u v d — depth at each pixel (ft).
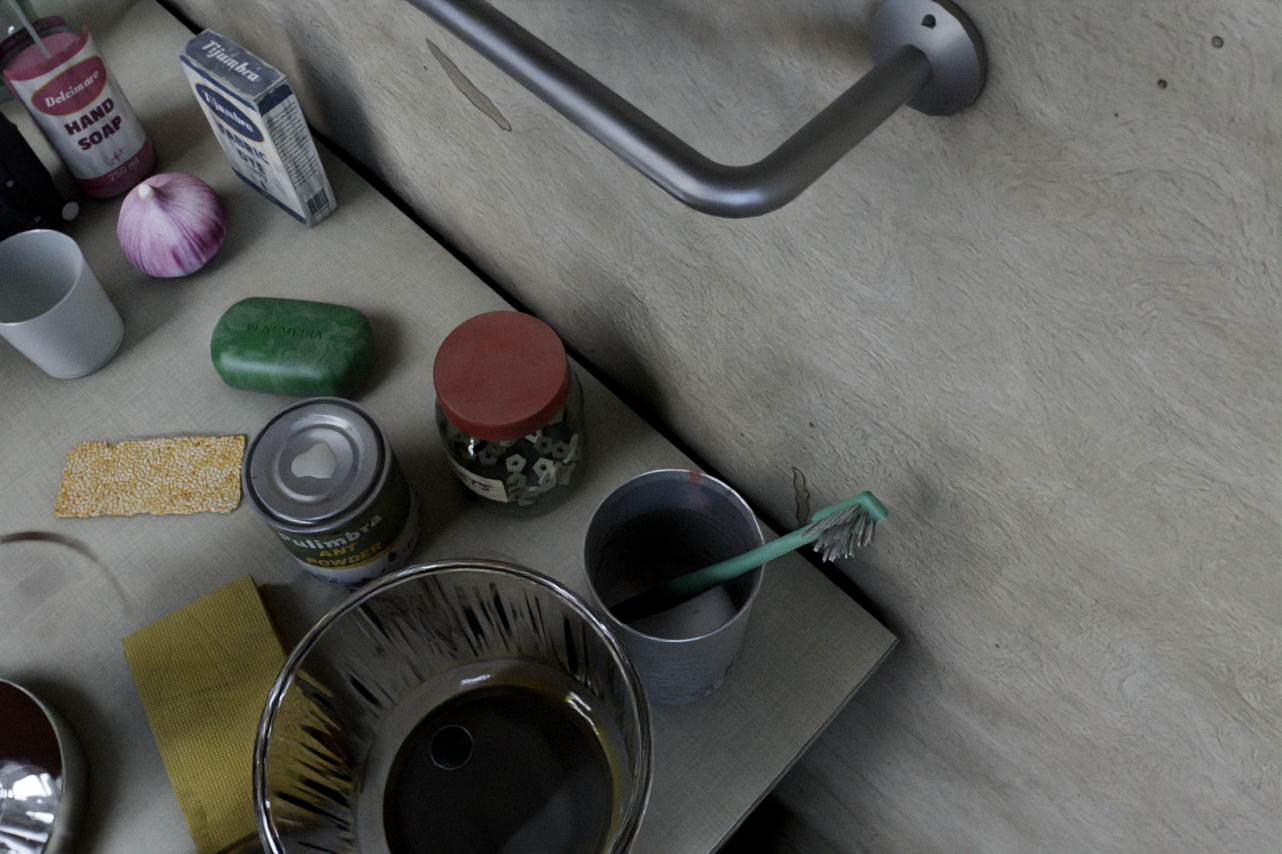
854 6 0.893
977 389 1.127
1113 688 1.327
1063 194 0.860
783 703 1.602
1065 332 0.968
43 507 1.766
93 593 1.692
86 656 1.642
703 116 1.166
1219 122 0.711
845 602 1.678
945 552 1.422
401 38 1.611
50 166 2.132
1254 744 1.172
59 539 1.736
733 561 1.350
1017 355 1.041
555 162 1.509
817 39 0.953
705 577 1.396
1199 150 0.738
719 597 1.673
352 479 1.518
